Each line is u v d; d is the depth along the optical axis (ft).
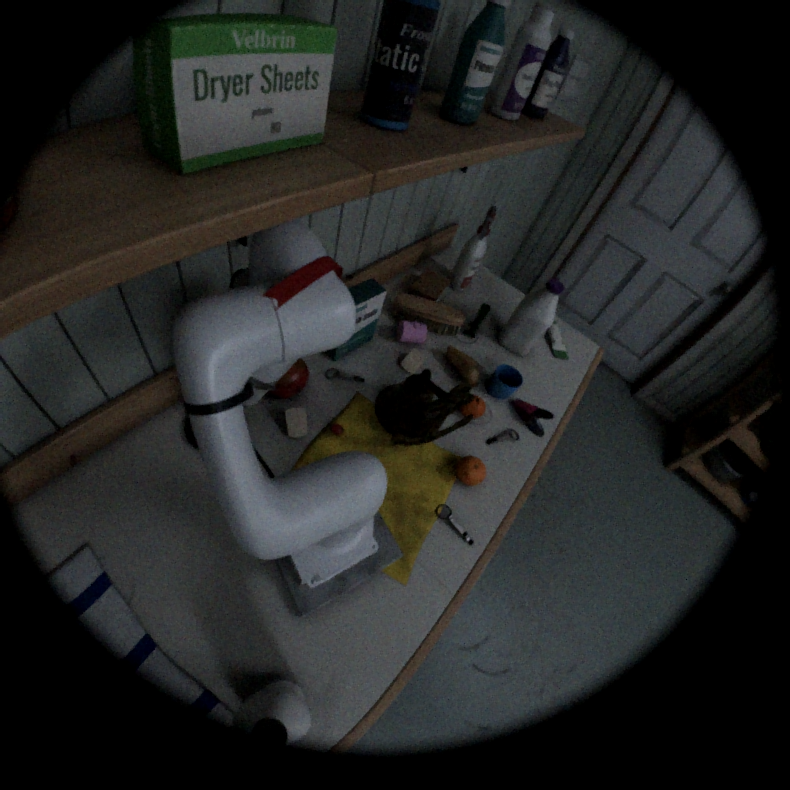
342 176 1.048
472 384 2.835
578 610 4.551
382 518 2.032
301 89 0.980
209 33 0.685
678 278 6.252
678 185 5.525
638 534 5.499
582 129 2.674
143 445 2.038
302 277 1.079
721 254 5.538
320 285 1.094
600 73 4.543
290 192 0.923
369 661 1.605
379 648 1.652
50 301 0.596
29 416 1.500
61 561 1.525
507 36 2.431
